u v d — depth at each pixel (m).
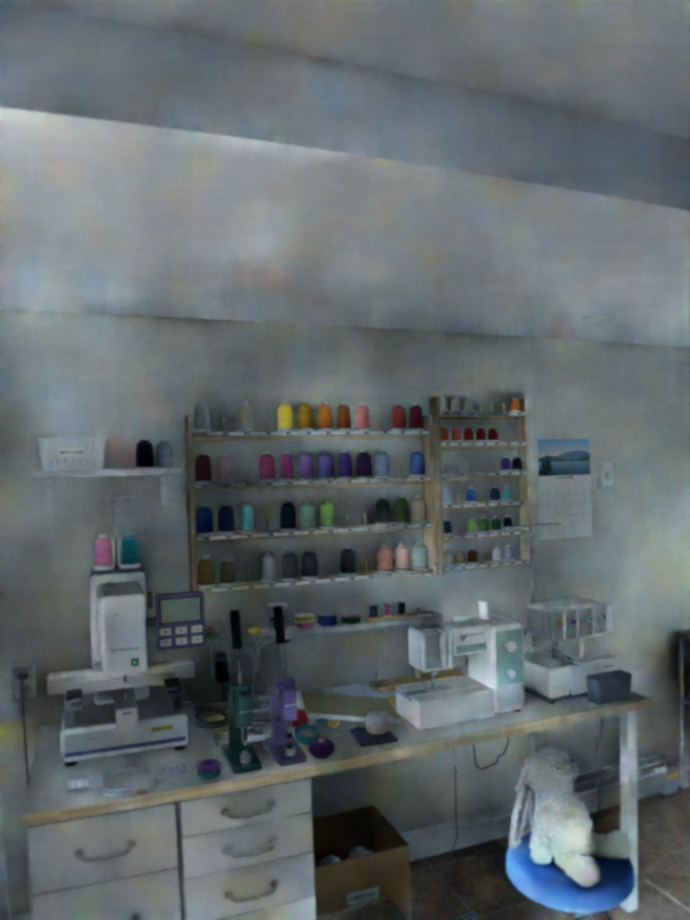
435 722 2.006
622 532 2.991
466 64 0.907
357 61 0.896
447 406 2.632
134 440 2.263
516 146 0.992
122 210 1.058
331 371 2.521
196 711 2.161
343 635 2.412
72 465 2.046
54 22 0.766
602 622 2.283
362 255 1.323
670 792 2.954
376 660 2.552
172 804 1.688
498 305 2.284
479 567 2.651
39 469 2.155
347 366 2.544
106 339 2.240
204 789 1.672
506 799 2.740
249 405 2.355
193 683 2.308
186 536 2.315
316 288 2.018
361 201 1.057
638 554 3.022
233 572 2.301
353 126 0.898
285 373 2.458
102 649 1.697
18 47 0.751
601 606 2.283
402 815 2.572
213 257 1.306
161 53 0.810
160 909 1.667
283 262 1.352
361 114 0.903
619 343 3.017
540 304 2.282
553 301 2.244
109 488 2.230
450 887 2.384
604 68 0.918
